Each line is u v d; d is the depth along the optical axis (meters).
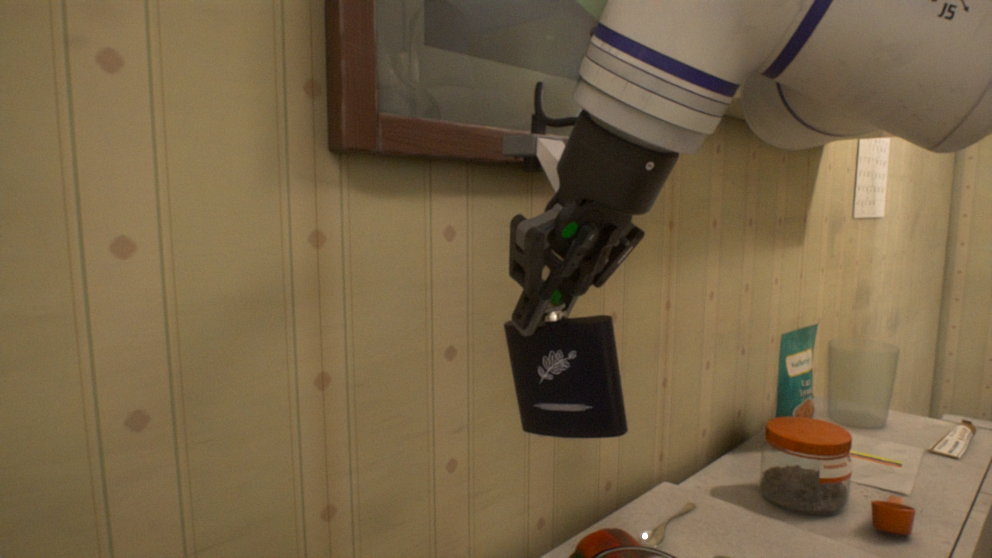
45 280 0.335
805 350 1.016
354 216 0.473
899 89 0.329
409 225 0.511
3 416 0.327
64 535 0.353
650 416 0.828
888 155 1.574
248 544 0.436
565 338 0.473
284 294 0.438
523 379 0.504
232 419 0.420
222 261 0.405
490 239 0.580
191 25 0.376
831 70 0.338
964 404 2.350
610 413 0.478
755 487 0.862
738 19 0.337
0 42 0.310
